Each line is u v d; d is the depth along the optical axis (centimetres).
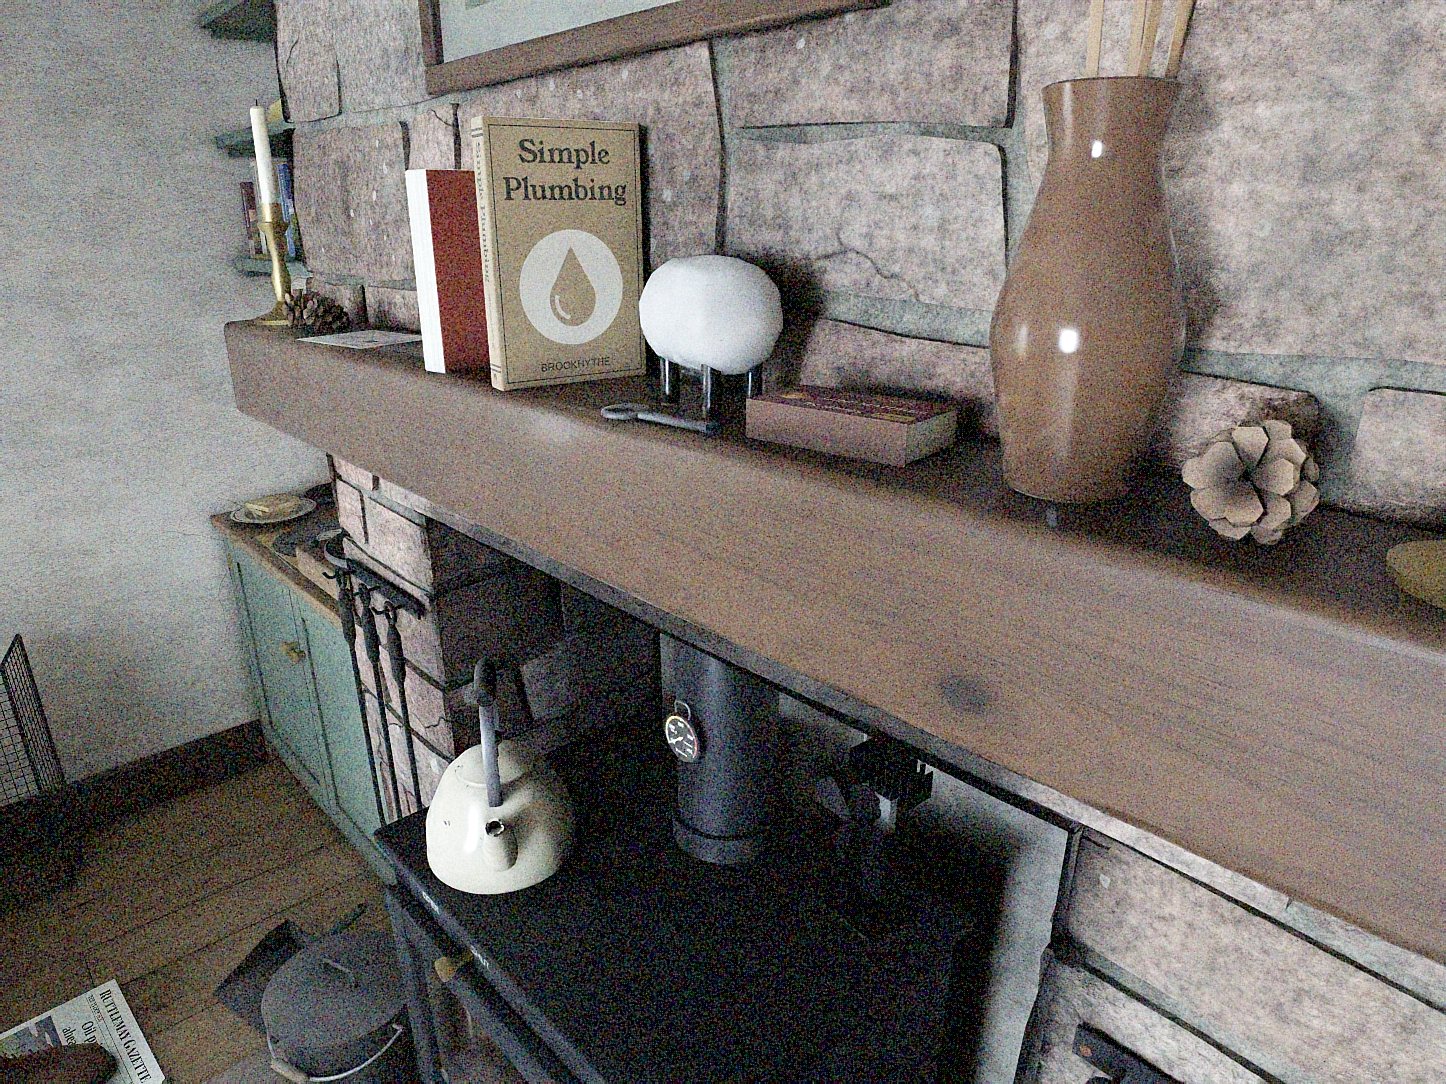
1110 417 43.5
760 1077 83.5
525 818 106.7
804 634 56.2
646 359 86.0
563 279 76.7
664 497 63.2
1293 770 36.5
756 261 72.9
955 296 60.4
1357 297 43.5
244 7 194.2
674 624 91.8
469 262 84.2
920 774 99.4
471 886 106.1
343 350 101.6
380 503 145.3
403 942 116.7
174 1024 181.2
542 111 88.6
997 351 45.9
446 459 86.9
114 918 209.0
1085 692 42.9
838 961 97.0
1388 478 44.3
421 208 80.4
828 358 69.1
